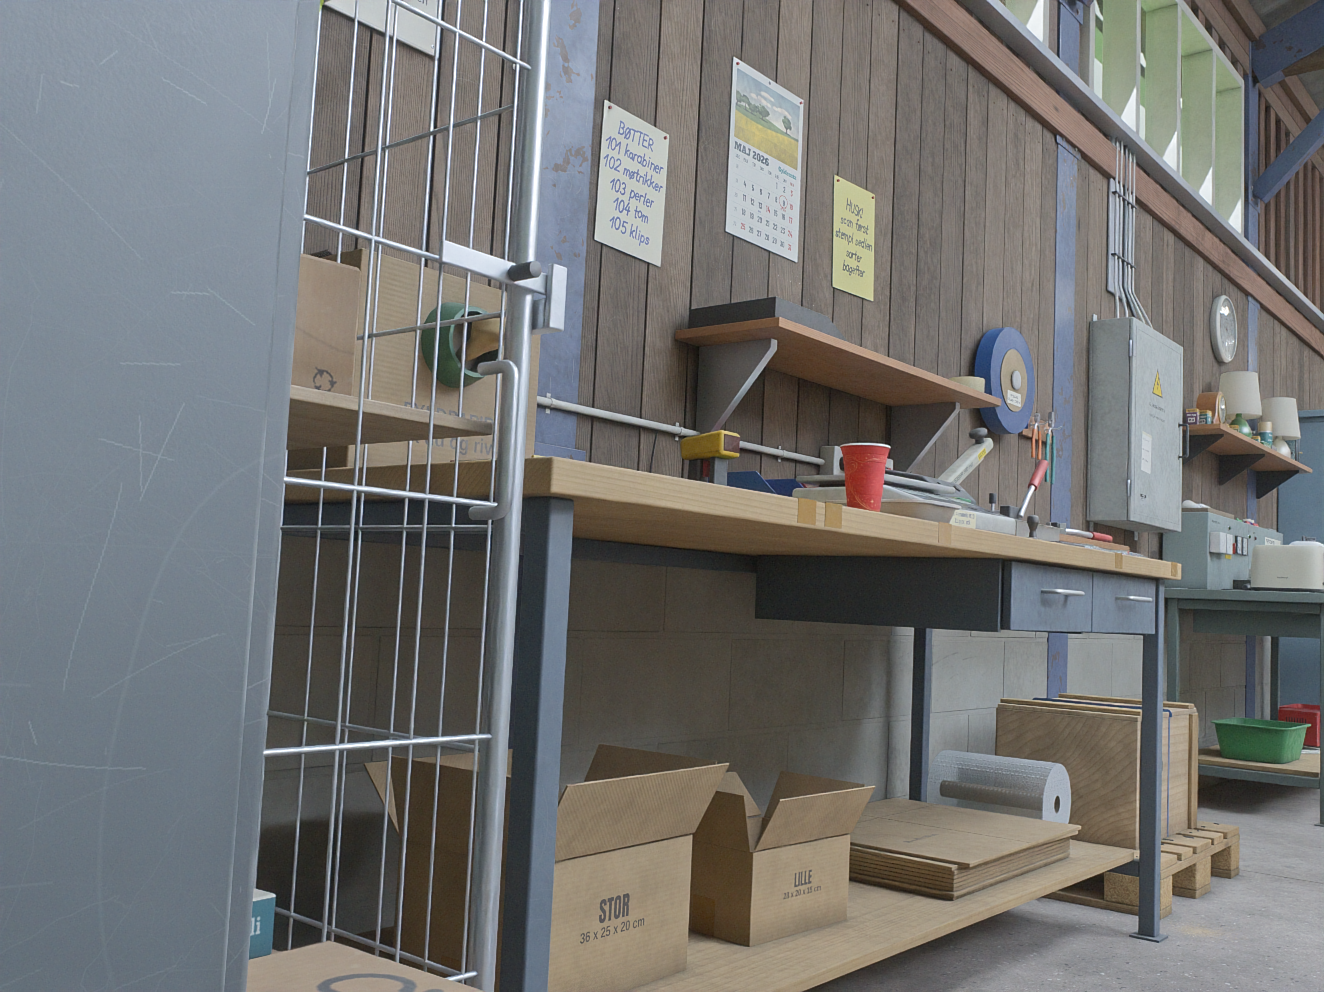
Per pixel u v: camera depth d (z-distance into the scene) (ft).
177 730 0.784
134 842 0.761
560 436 7.809
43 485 0.722
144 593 0.769
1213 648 18.954
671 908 5.876
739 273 9.387
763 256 9.641
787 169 9.897
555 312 3.746
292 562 6.288
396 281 5.446
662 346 8.649
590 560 7.693
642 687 8.414
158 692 0.775
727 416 8.792
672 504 4.794
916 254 11.609
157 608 0.775
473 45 7.316
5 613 0.704
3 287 0.706
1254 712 20.700
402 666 6.824
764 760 9.523
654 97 8.631
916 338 11.582
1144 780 9.597
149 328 0.774
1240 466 19.089
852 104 10.747
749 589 9.409
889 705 11.059
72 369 0.736
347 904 6.520
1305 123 24.609
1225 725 16.614
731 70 9.348
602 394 8.153
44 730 0.720
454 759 6.227
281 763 6.218
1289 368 23.144
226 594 0.813
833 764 10.307
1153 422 15.221
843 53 10.644
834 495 7.793
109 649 0.751
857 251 10.734
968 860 7.726
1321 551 15.823
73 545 0.735
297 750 3.105
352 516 3.253
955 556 7.588
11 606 0.707
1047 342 14.049
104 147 0.754
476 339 5.478
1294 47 20.896
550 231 7.772
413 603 6.889
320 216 6.462
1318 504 21.764
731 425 9.271
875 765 10.849
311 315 3.654
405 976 2.374
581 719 7.938
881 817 9.178
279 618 6.223
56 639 0.726
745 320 8.413
